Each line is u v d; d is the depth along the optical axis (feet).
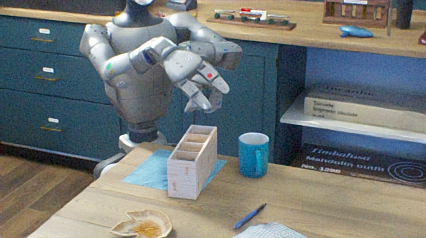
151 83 6.168
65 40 10.418
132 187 5.360
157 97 6.273
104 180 5.474
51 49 10.585
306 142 11.238
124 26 5.965
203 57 5.562
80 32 10.255
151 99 6.243
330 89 9.932
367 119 9.343
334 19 9.627
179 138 10.274
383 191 5.296
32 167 11.599
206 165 5.405
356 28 8.939
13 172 11.418
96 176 6.449
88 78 10.517
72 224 4.826
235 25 9.581
